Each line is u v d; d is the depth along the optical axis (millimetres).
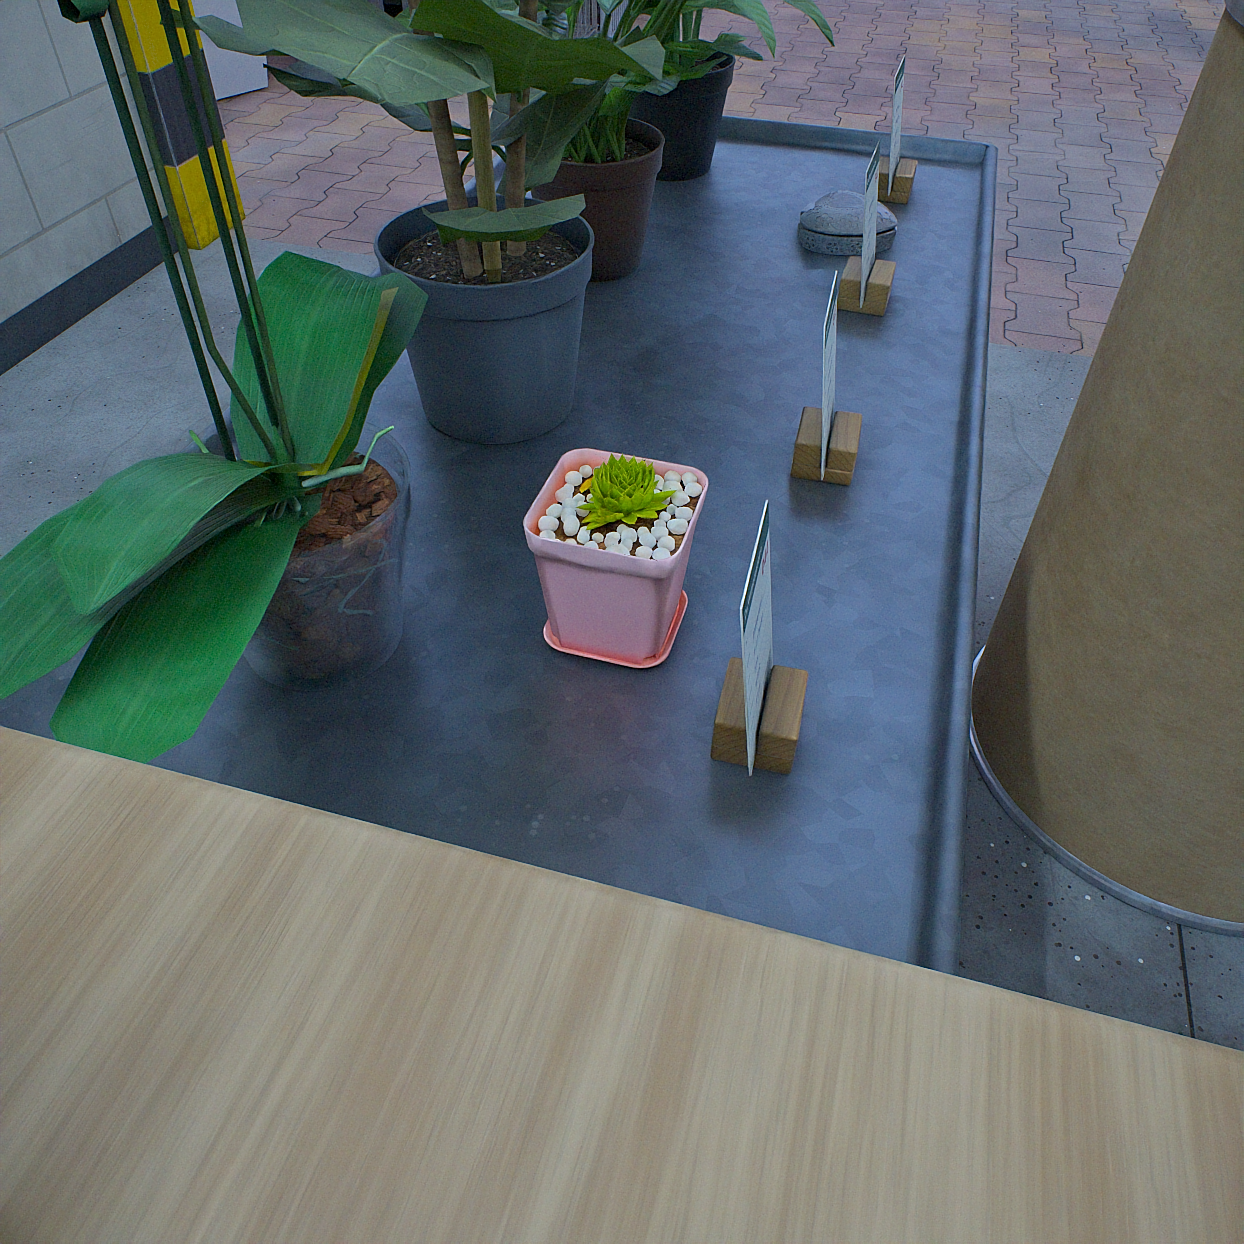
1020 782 1267
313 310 504
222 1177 132
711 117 992
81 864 166
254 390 479
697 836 459
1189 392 892
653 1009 149
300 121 3184
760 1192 131
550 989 151
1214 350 858
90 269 2225
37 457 1848
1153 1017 1105
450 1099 139
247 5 389
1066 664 1132
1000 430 1945
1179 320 891
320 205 2702
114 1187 131
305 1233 127
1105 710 1099
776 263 894
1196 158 862
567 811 468
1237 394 850
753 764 473
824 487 653
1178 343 895
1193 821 1089
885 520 628
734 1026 147
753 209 981
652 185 828
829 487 653
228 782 478
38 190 2052
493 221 483
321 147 3019
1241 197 806
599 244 833
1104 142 3118
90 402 1985
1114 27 4102
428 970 153
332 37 410
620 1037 146
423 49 445
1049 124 3234
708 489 650
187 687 357
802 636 553
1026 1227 129
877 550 607
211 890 162
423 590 577
